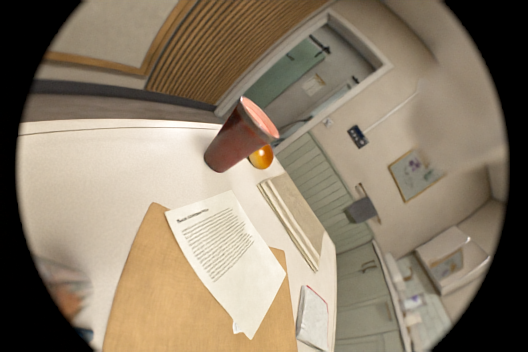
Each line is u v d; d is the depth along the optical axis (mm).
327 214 1621
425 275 856
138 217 129
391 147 1205
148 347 56
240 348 103
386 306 642
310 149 1559
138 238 114
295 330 173
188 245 154
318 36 2196
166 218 153
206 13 696
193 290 124
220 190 261
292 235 351
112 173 125
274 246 283
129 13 384
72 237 64
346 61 2139
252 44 1222
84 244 70
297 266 297
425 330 429
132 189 138
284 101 2801
